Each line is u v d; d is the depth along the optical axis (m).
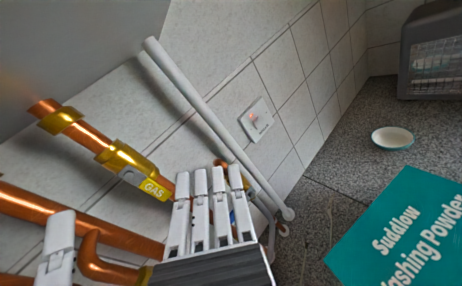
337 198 0.426
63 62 0.103
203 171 0.165
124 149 0.173
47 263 0.092
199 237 0.119
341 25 0.483
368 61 0.658
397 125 0.478
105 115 0.209
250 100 0.338
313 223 0.414
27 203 0.141
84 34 0.091
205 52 0.267
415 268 0.152
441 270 0.144
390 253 0.167
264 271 0.086
